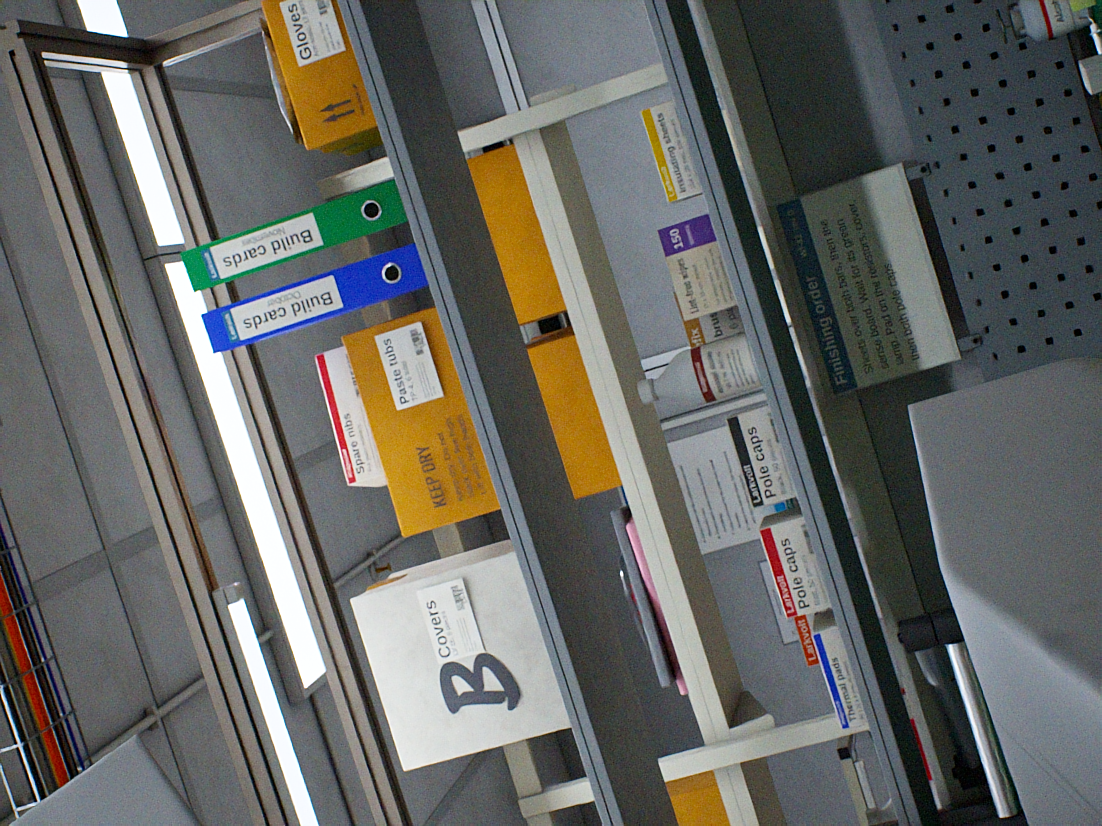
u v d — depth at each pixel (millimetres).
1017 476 112
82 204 2389
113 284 2408
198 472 4845
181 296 4953
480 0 7045
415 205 2394
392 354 2475
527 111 2787
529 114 2787
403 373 2474
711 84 2574
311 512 5527
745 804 2887
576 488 2899
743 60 2644
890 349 2600
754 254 2461
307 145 2444
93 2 4961
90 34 2569
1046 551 103
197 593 2412
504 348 2569
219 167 5627
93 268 2384
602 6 6972
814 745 7167
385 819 2834
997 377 2586
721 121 2557
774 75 2639
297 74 2437
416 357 2468
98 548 4211
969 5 2532
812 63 2627
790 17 2625
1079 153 2528
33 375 4156
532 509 2461
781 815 3101
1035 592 100
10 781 3603
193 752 4365
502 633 2487
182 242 5068
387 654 2523
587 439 2881
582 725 2438
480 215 2661
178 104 5458
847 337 2609
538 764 6998
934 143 2563
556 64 7032
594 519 7222
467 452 2466
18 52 2367
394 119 2385
